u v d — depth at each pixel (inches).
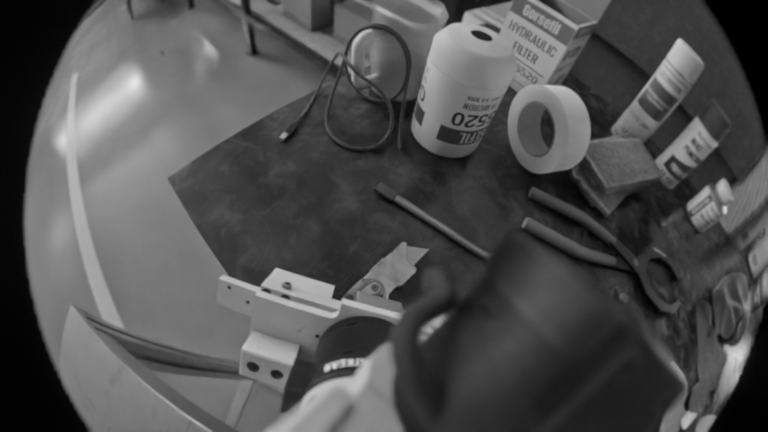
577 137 12.14
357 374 2.97
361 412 2.20
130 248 42.73
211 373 21.17
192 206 11.48
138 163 51.12
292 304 6.46
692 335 11.95
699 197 15.69
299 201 12.42
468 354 2.28
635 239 14.48
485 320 2.42
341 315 6.48
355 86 14.42
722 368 10.10
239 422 34.25
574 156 12.79
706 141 13.23
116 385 7.04
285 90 66.67
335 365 4.79
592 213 14.76
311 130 14.42
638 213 15.54
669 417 8.65
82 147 50.20
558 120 12.26
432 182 13.95
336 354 5.27
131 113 57.37
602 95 29.61
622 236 14.39
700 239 15.87
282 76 69.16
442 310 2.54
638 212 15.58
